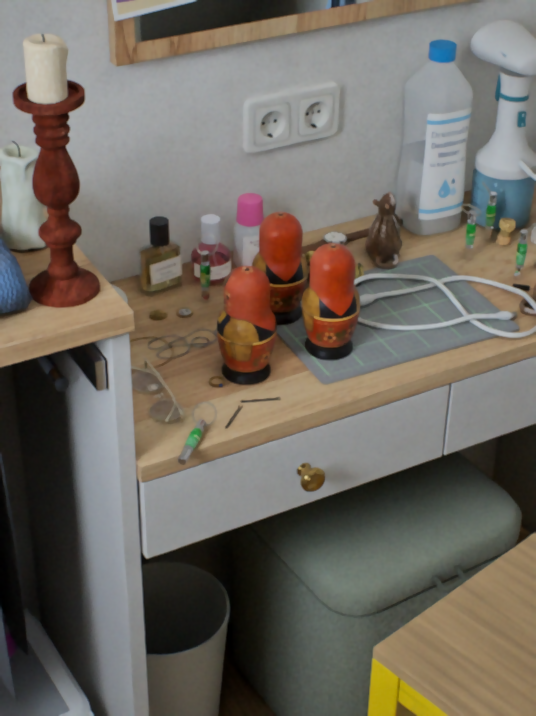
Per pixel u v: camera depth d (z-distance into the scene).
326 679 2.000
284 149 1.921
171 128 1.811
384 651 1.369
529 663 1.358
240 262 1.914
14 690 1.701
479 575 1.464
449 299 1.855
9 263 1.402
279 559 2.008
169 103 1.790
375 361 1.726
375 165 2.019
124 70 1.733
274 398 1.659
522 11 2.006
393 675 1.366
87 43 1.688
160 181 1.846
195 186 1.878
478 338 1.774
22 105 1.313
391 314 1.820
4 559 1.685
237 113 1.851
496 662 1.359
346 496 2.018
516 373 1.795
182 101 1.798
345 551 1.923
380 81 1.943
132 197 1.837
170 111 1.797
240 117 1.857
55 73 1.309
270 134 1.890
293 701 2.121
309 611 1.973
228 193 1.912
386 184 2.048
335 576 1.895
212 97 1.818
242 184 1.916
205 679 2.053
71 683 1.891
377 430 1.717
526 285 1.883
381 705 1.404
